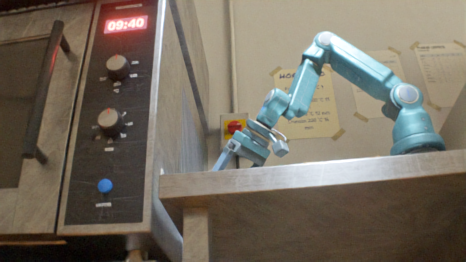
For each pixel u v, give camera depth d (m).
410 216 0.785
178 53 1.003
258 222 0.761
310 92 0.973
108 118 0.713
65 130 0.738
